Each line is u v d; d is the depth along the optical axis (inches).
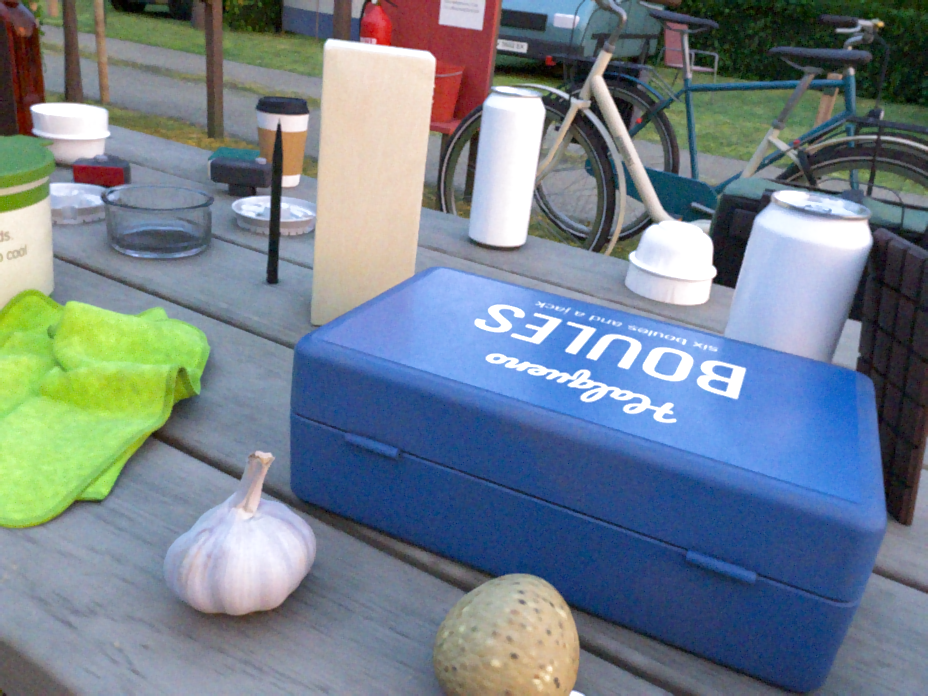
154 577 13.96
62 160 38.29
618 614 13.90
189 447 18.01
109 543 14.62
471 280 19.22
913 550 17.29
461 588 15.04
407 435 14.44
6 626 12.61
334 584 14.31
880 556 16.95
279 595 12.76
